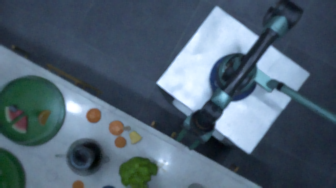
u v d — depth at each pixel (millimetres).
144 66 2363
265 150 2295
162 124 2329
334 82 2315
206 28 1462
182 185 1428
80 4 2410
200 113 980
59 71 1583
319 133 2293
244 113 1430
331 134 2290
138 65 2365
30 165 1453
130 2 2400
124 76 2362
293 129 2300
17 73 1485
